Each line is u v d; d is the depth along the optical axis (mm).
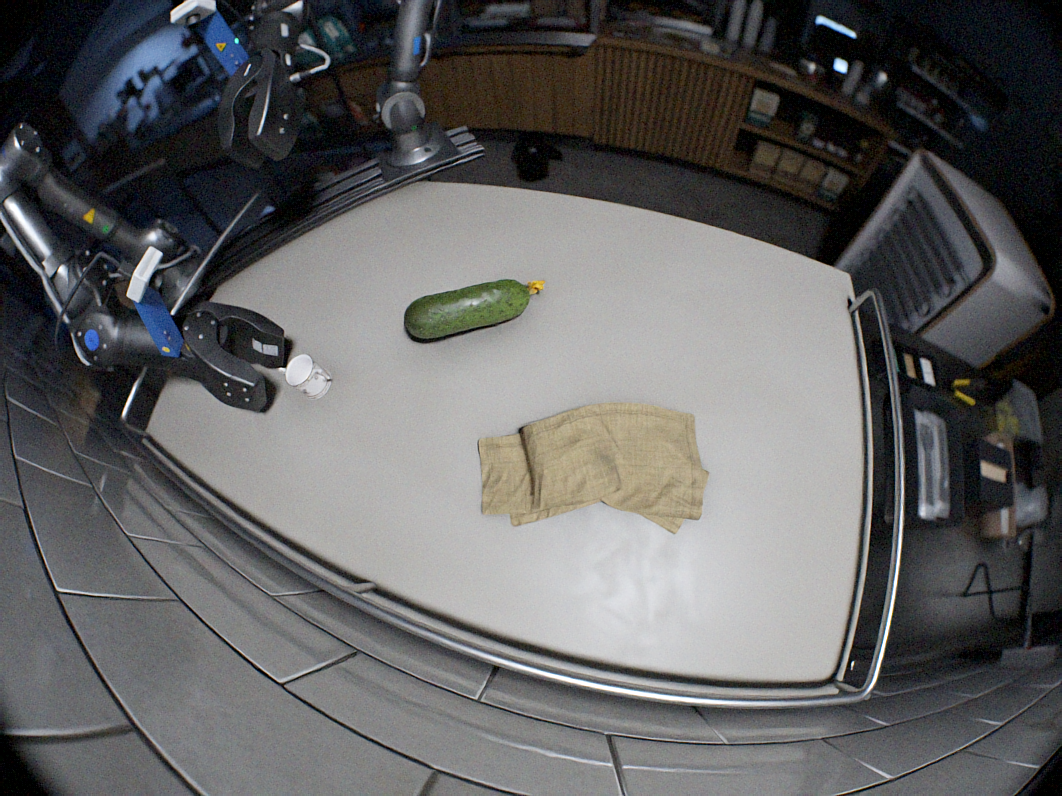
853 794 79
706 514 331
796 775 122
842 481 328
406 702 181
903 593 411
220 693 99
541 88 1814
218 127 233
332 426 387
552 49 1554
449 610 308
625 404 361
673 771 149
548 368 400
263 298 476
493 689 244
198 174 2949
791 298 424
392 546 334
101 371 889
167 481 365
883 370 558
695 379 386
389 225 510
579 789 127
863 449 339
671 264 450
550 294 439
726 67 1325
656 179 2066
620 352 403
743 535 319
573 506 335
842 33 1141
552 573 319
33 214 105
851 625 263
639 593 307
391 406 392
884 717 175
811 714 225
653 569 314
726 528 323
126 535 169
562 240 473
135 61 1964
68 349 716
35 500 89
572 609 305
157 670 81
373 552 331
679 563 315
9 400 125
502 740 168
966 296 565
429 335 380
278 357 387
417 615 306
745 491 336
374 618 315
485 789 114
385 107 416
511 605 309
